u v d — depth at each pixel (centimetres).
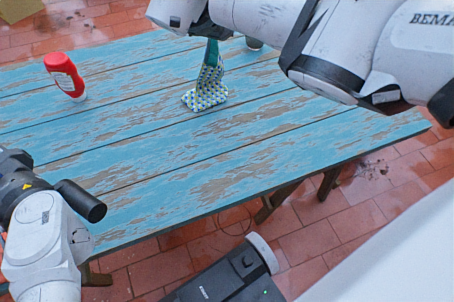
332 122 83.8
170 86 89.7
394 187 155.7
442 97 21.0
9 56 200.5
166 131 81.1
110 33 214.8
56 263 33.6
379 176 158.9
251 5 33.1
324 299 8.1
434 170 161.3
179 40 100.5
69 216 39.9
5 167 48.3
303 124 83.2
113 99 86.6
